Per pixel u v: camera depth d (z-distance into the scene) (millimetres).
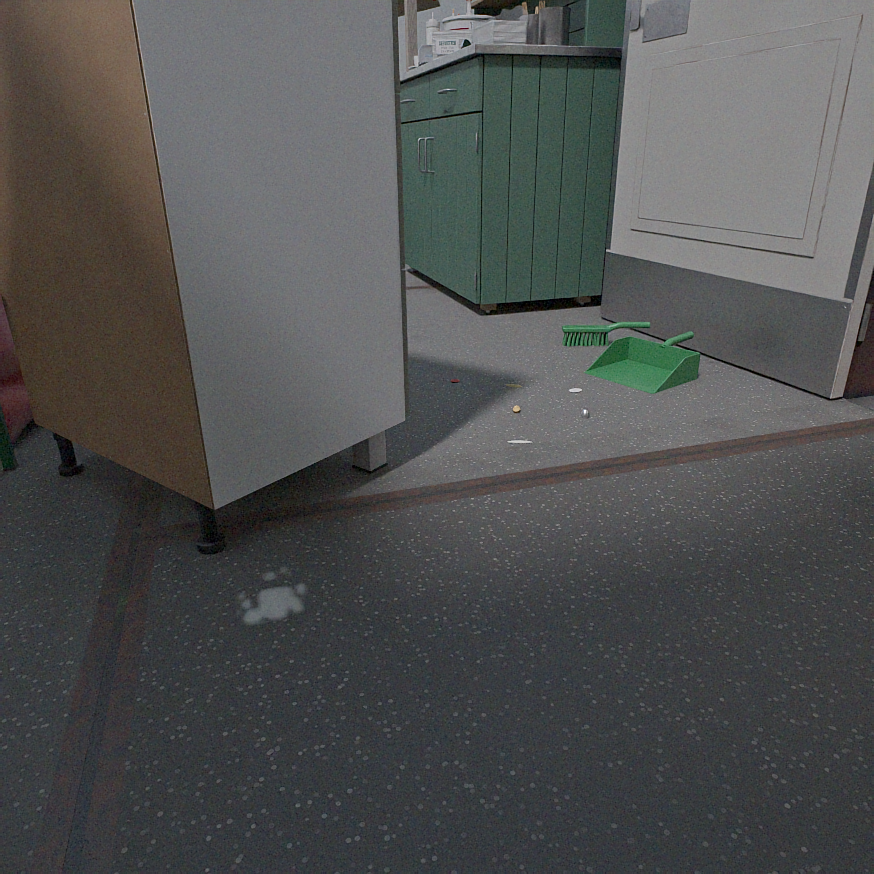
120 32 796
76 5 832
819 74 1584
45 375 1255
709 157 1929
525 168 2432
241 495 1063
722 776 698
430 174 2912
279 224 1001
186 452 1019
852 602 959
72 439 1273
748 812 660
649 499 1246
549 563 1059
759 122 1756
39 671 854
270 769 714
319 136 1022
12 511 1238
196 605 973
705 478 1321
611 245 2416
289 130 976
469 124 2401
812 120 1618
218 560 1080
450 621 933
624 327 2185
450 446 1480
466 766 714
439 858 621
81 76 874
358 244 1139
